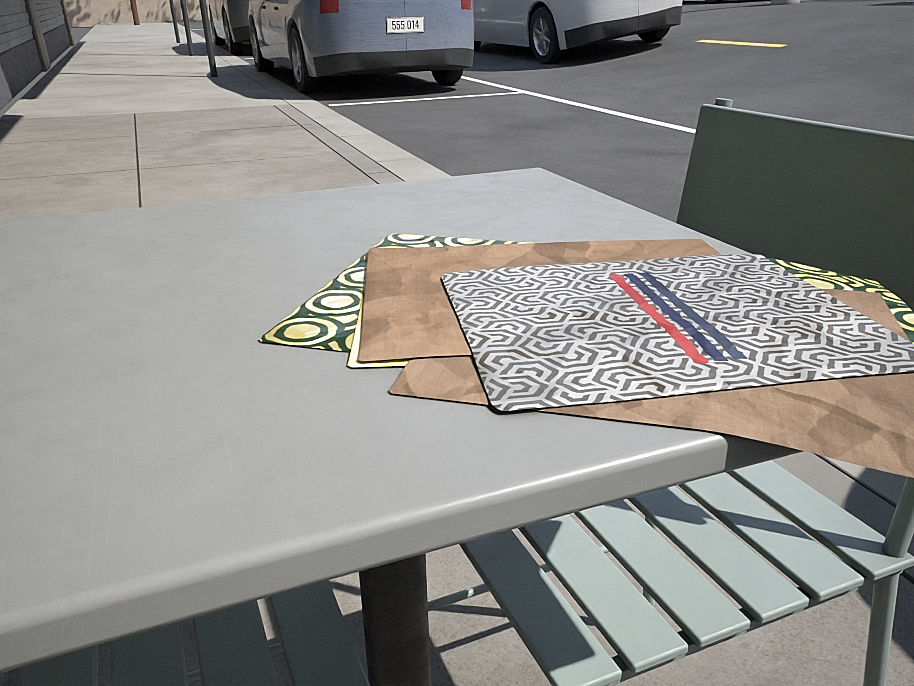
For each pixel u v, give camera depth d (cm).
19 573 28.8
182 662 60.9
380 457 35.4
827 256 72.7
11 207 377.4
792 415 38.1
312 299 53.6
